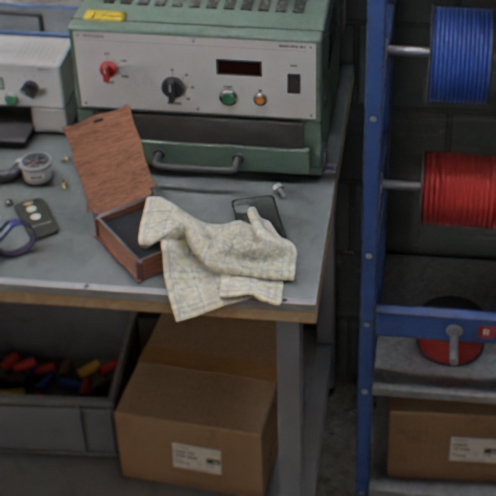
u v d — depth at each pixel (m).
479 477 2.654
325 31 2.127
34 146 2.320
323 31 2.091
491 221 2.367
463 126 2.635
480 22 2.183
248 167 2.209
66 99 2.319
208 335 2.671
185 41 2.094
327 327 2.899
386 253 2.850
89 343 2.843
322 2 2.177
